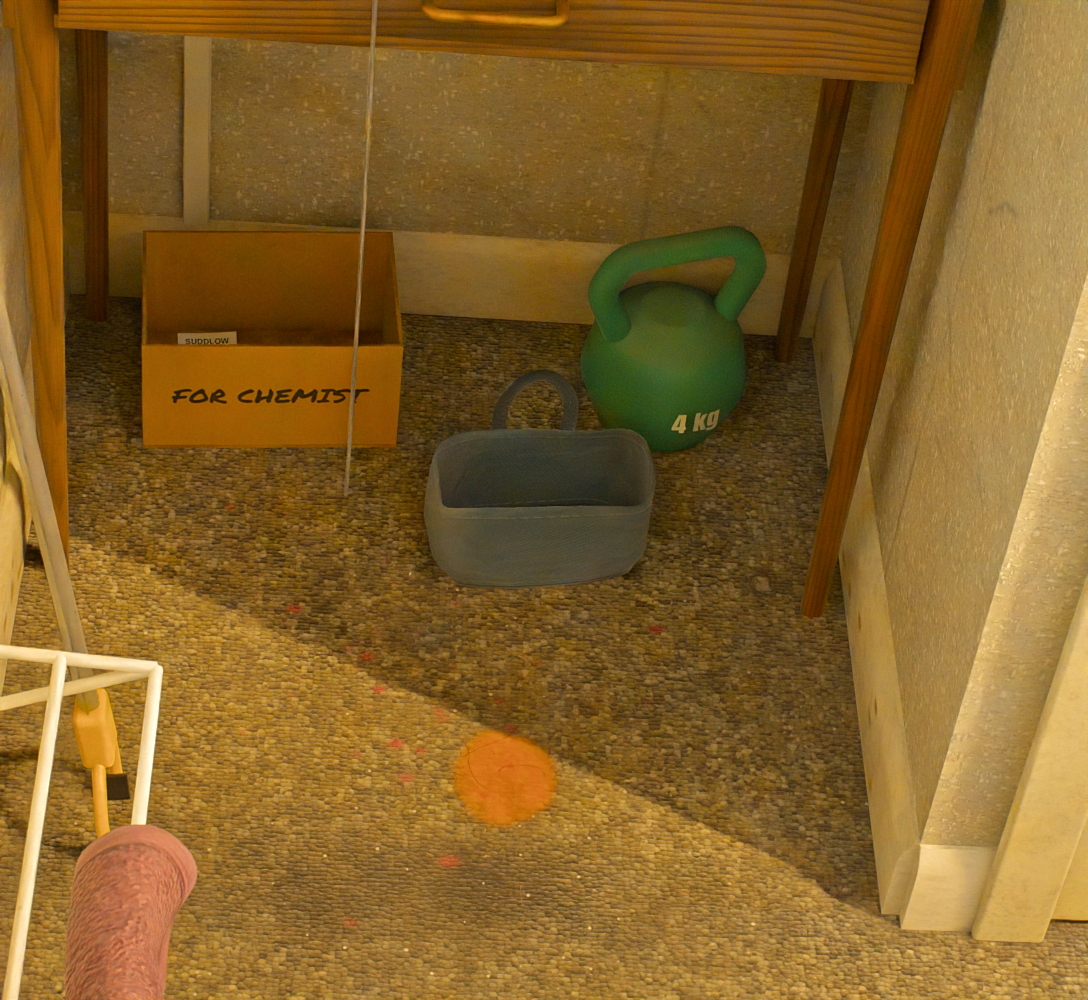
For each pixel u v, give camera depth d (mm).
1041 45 2013
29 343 2607
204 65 2613
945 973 2297
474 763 2413
